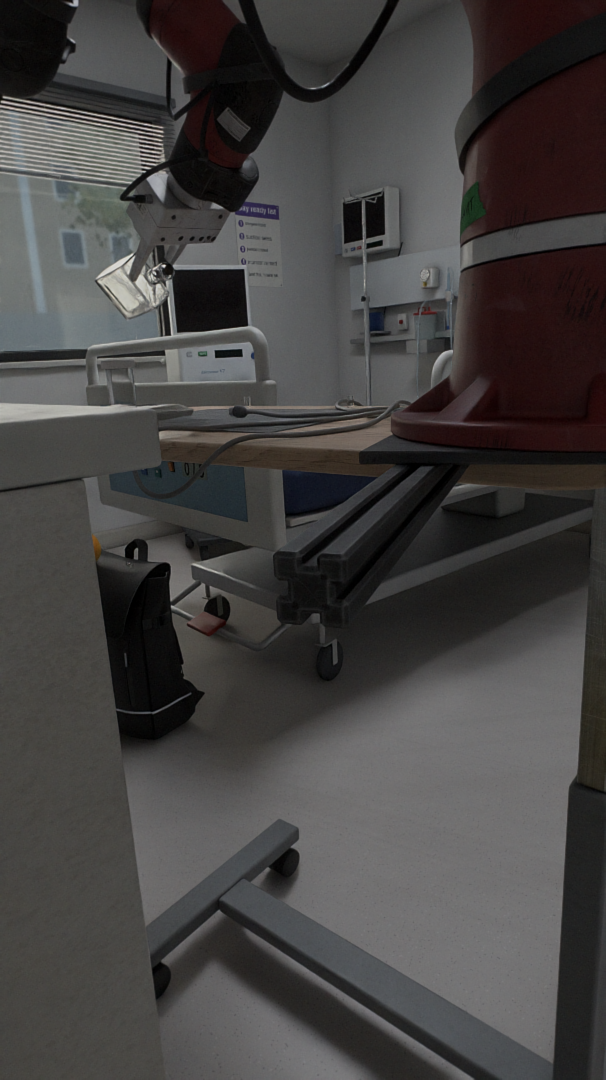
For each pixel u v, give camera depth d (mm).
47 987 415
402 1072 900
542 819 1368
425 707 1825
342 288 4333
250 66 742
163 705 1720
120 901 440
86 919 425
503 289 309
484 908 1157
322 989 1025
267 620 2502
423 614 2477
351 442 560
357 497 235
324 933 1017
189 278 3070
